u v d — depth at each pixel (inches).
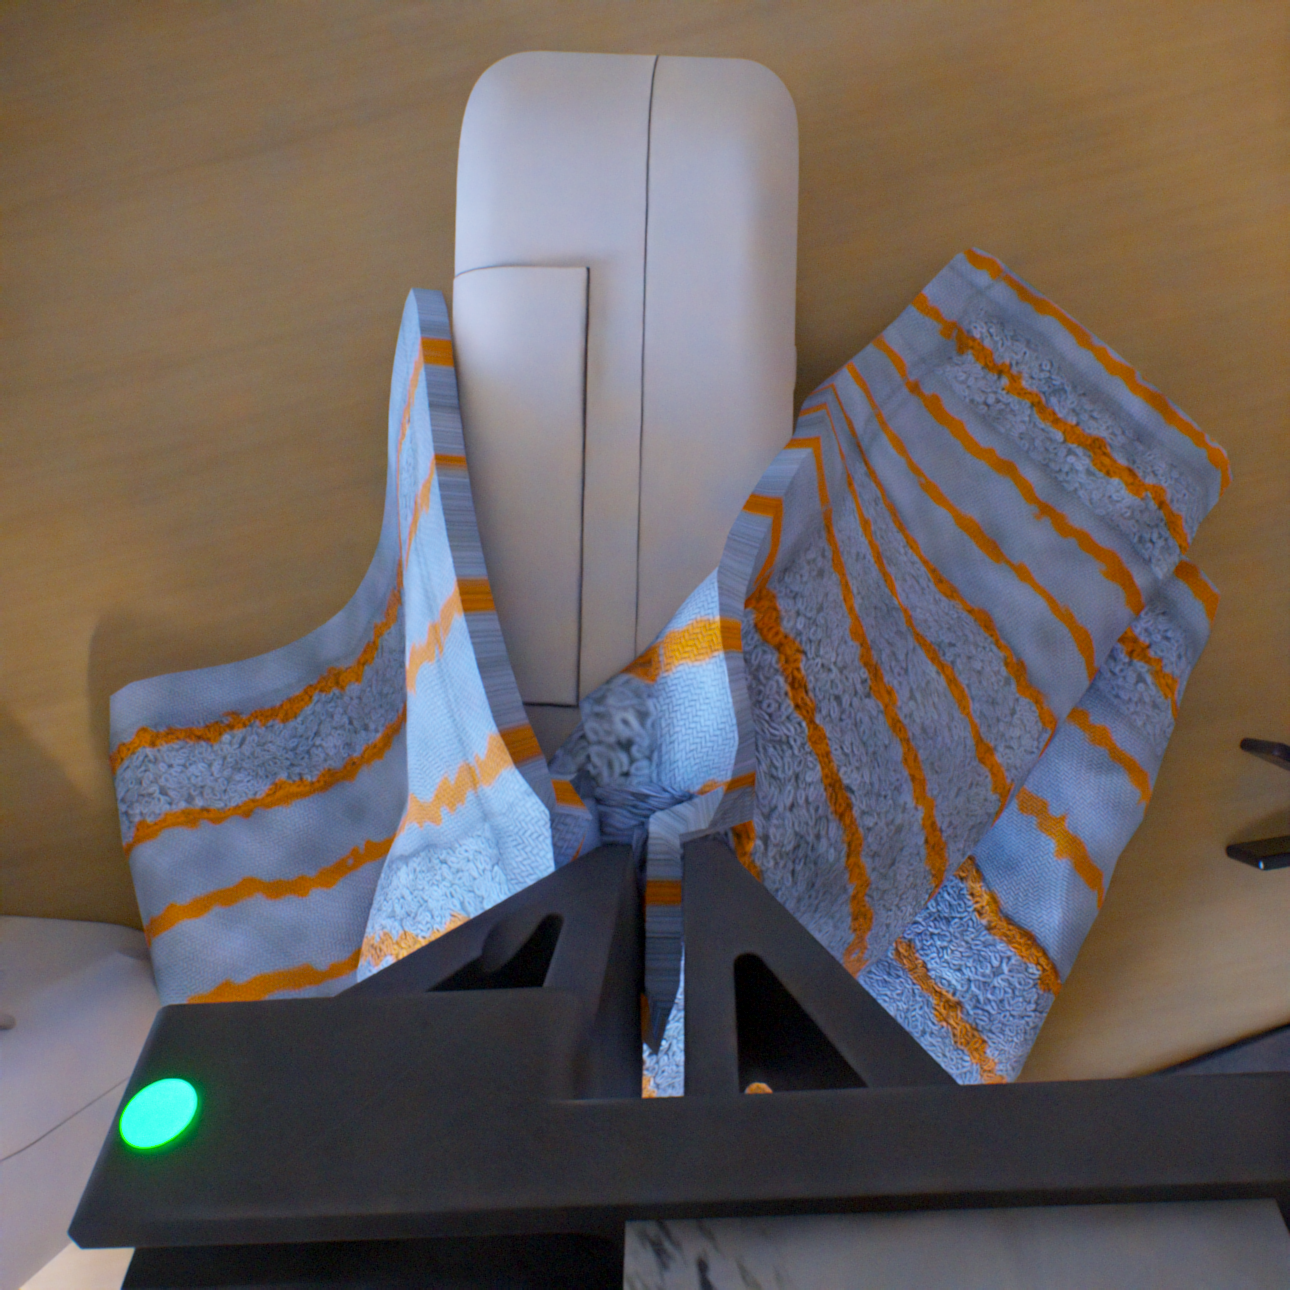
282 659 9.20
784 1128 2.84
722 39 9.27
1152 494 8.57
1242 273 9.07
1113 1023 9.12
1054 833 8.25
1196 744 9.09
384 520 8.19
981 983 8.01
